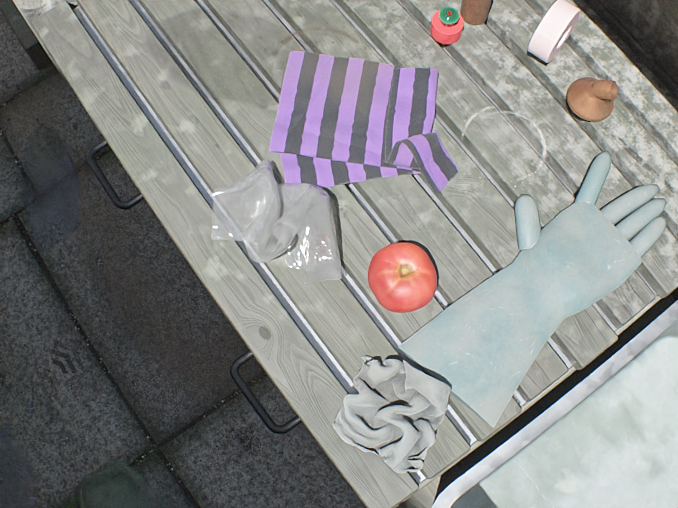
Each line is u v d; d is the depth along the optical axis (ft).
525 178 2.673
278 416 5.150
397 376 2.451
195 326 5.336
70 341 5.307
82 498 4.966
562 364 2.476
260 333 2.516
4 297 5.404
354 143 2.677
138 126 2.743
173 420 5.139
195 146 2.717
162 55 2.833
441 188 2.641
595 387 2.563
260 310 2.539
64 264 5.475
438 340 2.458
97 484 5.010
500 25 2.867
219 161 2.699
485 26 2.862
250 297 2.552
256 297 2.552
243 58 2.910
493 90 2.787
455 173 2.667
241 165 2.693
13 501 4.957
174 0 2.907
